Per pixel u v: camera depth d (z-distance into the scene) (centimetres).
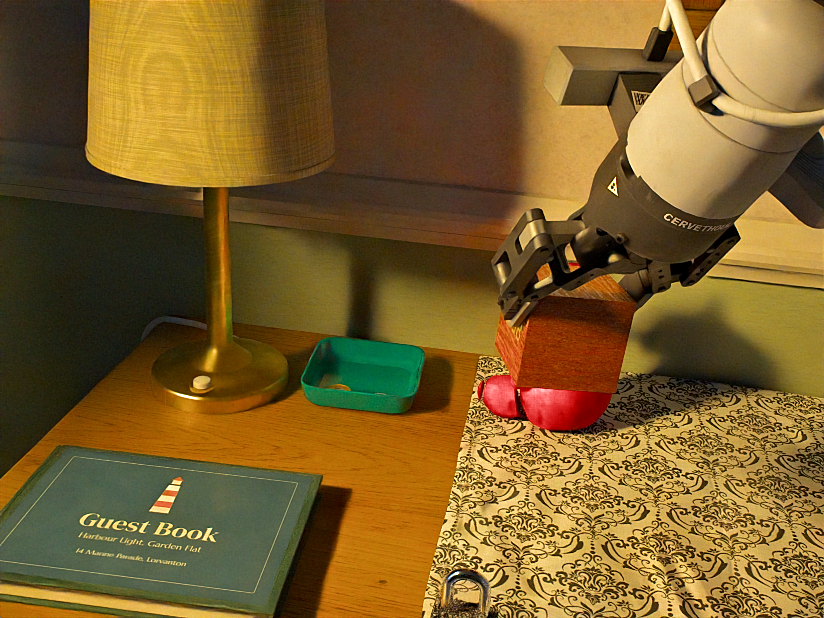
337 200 91.3
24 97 94.8
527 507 72.4
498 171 89.6
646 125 44.6
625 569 66.3
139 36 66.9
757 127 40.1
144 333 98.6
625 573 65.9
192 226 97.5
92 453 72.3
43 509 65.5
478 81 86.5
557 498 73.7
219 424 81.1
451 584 54.8
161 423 80.7
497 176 89.8
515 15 83.6
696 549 68.9
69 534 63.2
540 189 89.6
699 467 79.2
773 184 47.0
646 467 78.7
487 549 67.4
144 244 99.3
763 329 91.5
